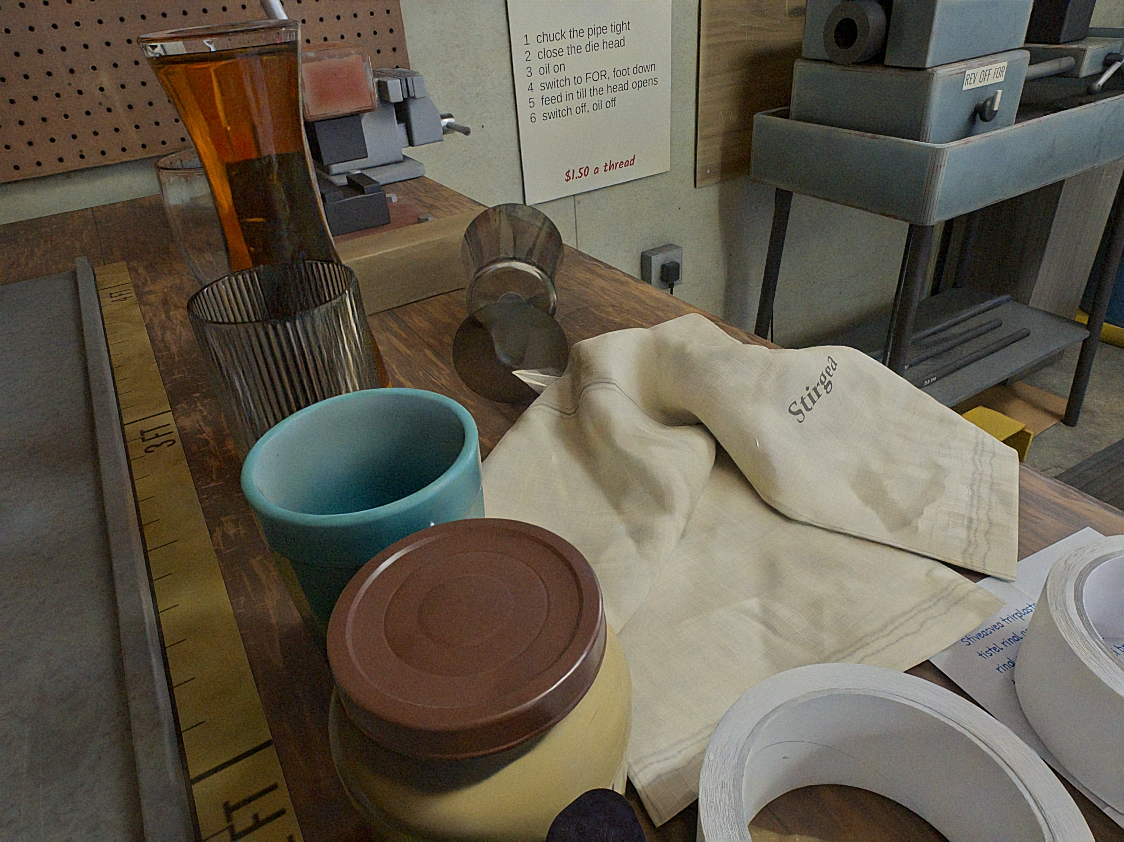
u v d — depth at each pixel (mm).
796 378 405
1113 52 1407
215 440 480
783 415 402
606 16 1308
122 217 959
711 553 355
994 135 1205
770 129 1428
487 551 214
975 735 218
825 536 359
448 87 1224
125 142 1005
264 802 266
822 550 351
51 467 460
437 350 567
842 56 1244
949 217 1236
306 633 335
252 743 287
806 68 1360
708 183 1588
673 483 363
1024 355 1719
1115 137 1407
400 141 1049
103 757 284
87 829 260
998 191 1279
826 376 419
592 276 671
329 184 788
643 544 339
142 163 1046
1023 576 331
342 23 1081
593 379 428
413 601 199
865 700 233
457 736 166
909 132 1229
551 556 210
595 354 440
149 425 500
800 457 389
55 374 571
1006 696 281
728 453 404
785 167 1427
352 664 181
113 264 795
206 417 506
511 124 1308
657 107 1442
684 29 1408
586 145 1396
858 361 439
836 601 323
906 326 1364
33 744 291
